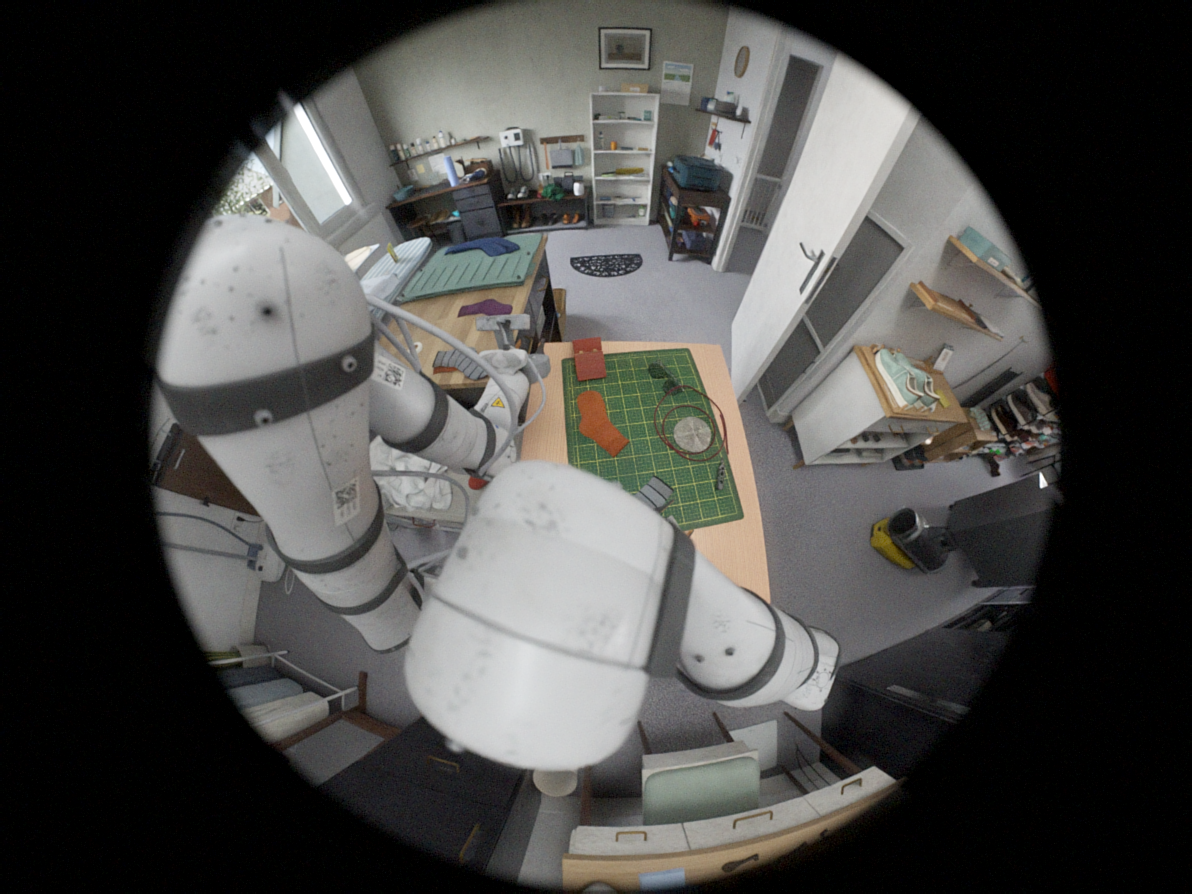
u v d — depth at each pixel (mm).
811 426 1313
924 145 338
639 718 969
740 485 703
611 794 773
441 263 1045
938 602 1035
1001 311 543
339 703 869
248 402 53
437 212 2603
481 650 55
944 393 844
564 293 1841
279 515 85
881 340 902
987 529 872
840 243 636
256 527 1172
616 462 734
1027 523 624
